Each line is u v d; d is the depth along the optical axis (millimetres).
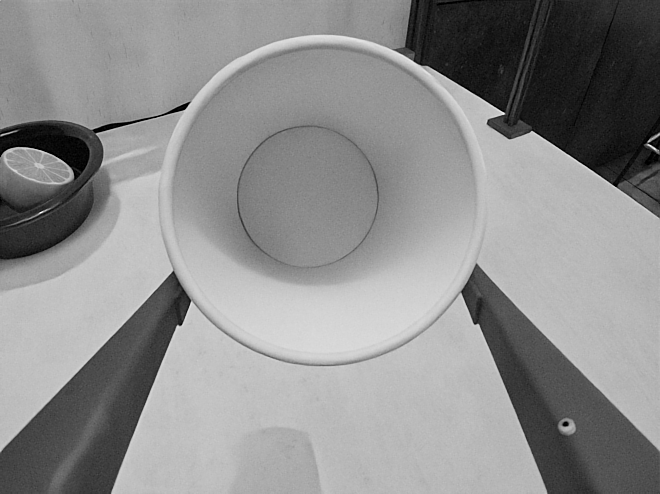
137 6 714
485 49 1288
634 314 559
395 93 130
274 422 446
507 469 418
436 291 125
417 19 979
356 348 120
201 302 114
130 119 828
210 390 466
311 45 111
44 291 543
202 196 140
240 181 195
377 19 989
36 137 671
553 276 602
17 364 468
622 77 1818
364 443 434
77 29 696
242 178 195
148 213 653
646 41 1755
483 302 116
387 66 116
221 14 799
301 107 165
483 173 118
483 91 1395
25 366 467
